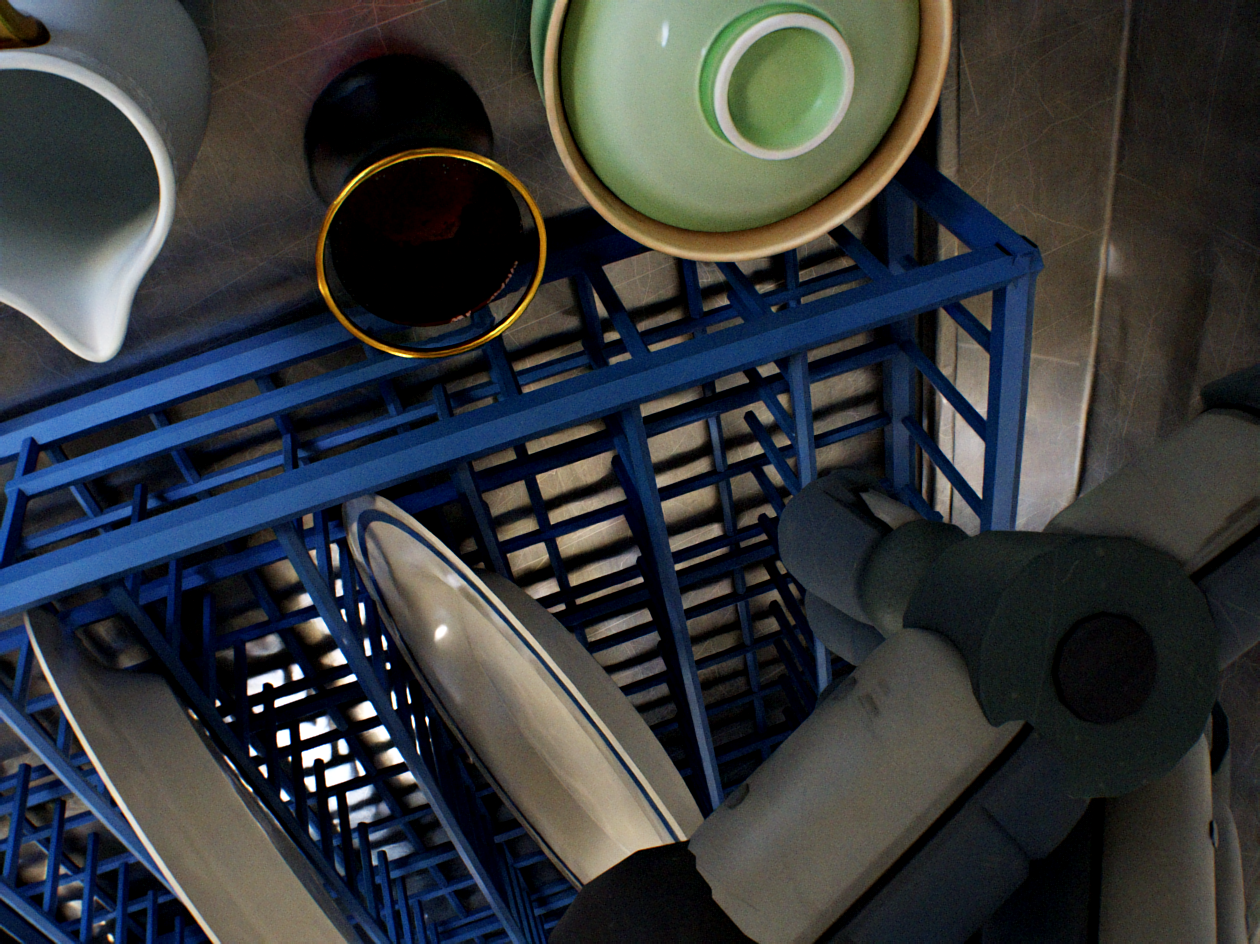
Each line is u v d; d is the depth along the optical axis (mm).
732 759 619
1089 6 384
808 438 371
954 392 408
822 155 299
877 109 299
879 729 67
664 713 572
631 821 379
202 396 380
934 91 305
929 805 64
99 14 239
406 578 384
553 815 439
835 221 323
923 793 64
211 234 344
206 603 414
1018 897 75
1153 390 462
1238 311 390
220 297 359
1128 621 64
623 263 397
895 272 417
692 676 433
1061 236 450
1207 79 363
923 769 64
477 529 353
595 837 427
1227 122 361
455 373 406
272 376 383
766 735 585
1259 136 349
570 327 408
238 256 352
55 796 453
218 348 365
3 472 373
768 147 281
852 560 112
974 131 405
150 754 302
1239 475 68
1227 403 74
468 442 305
